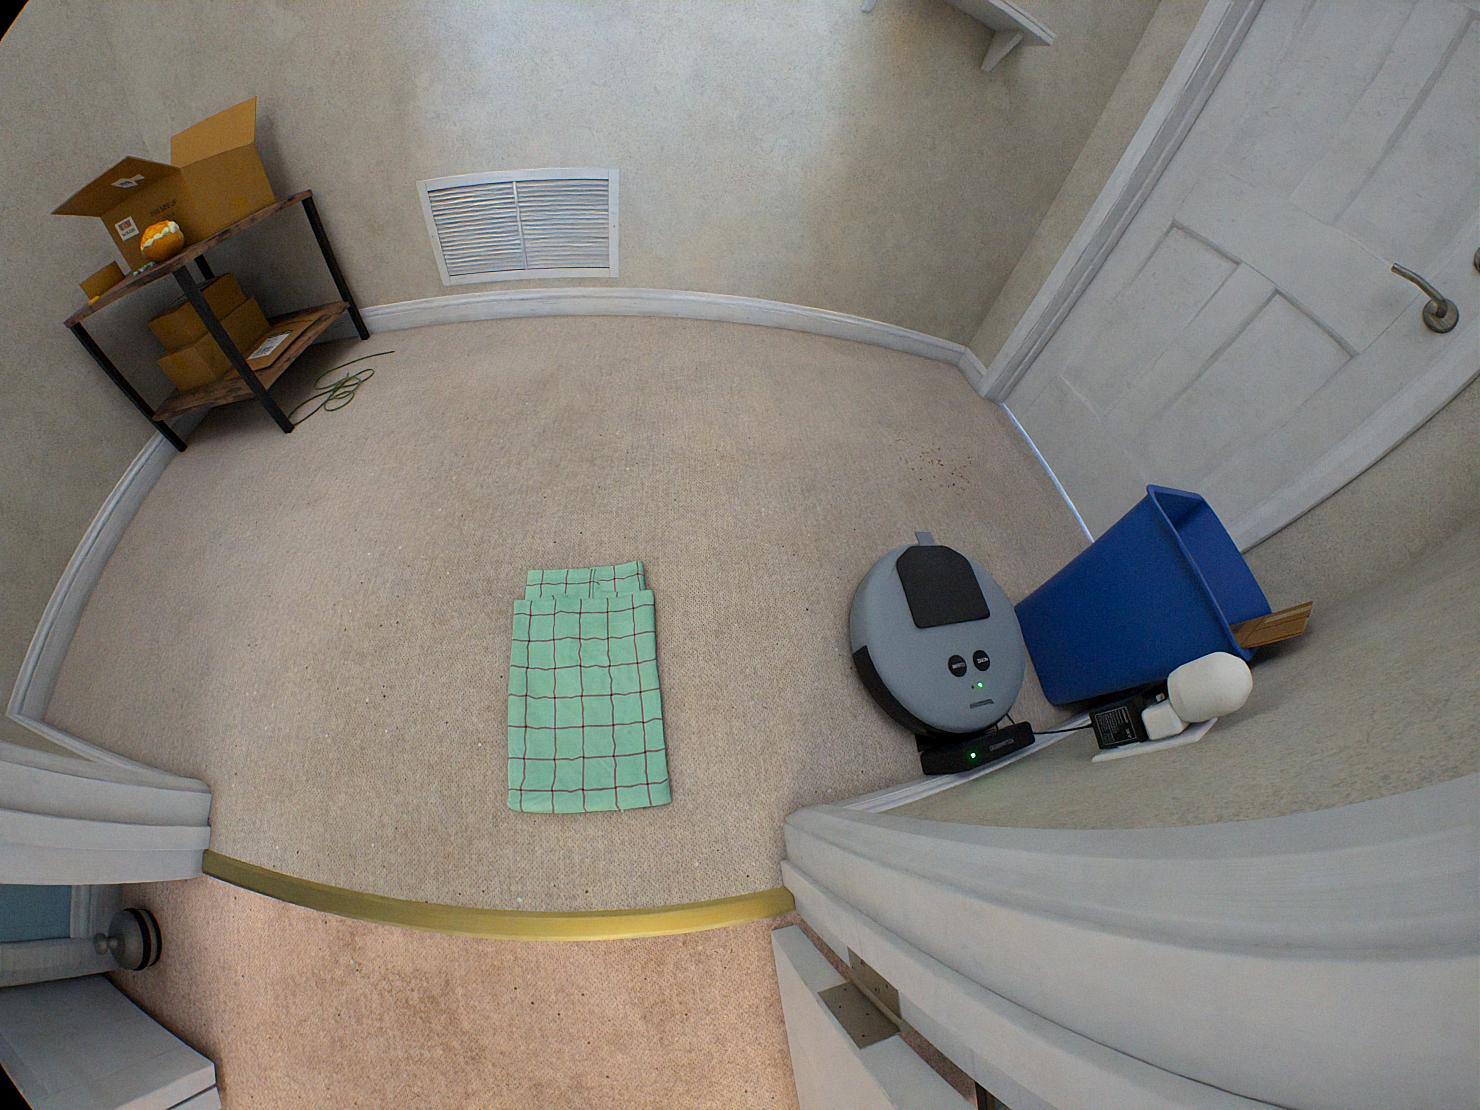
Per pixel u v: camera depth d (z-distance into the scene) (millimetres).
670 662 519
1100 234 652
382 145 418
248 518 426
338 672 377
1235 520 492
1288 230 257
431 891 284
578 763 408
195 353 340
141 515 312
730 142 644
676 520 646
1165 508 474
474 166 549
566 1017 248
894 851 210
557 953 290
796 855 376
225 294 376
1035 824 192
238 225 263
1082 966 70
